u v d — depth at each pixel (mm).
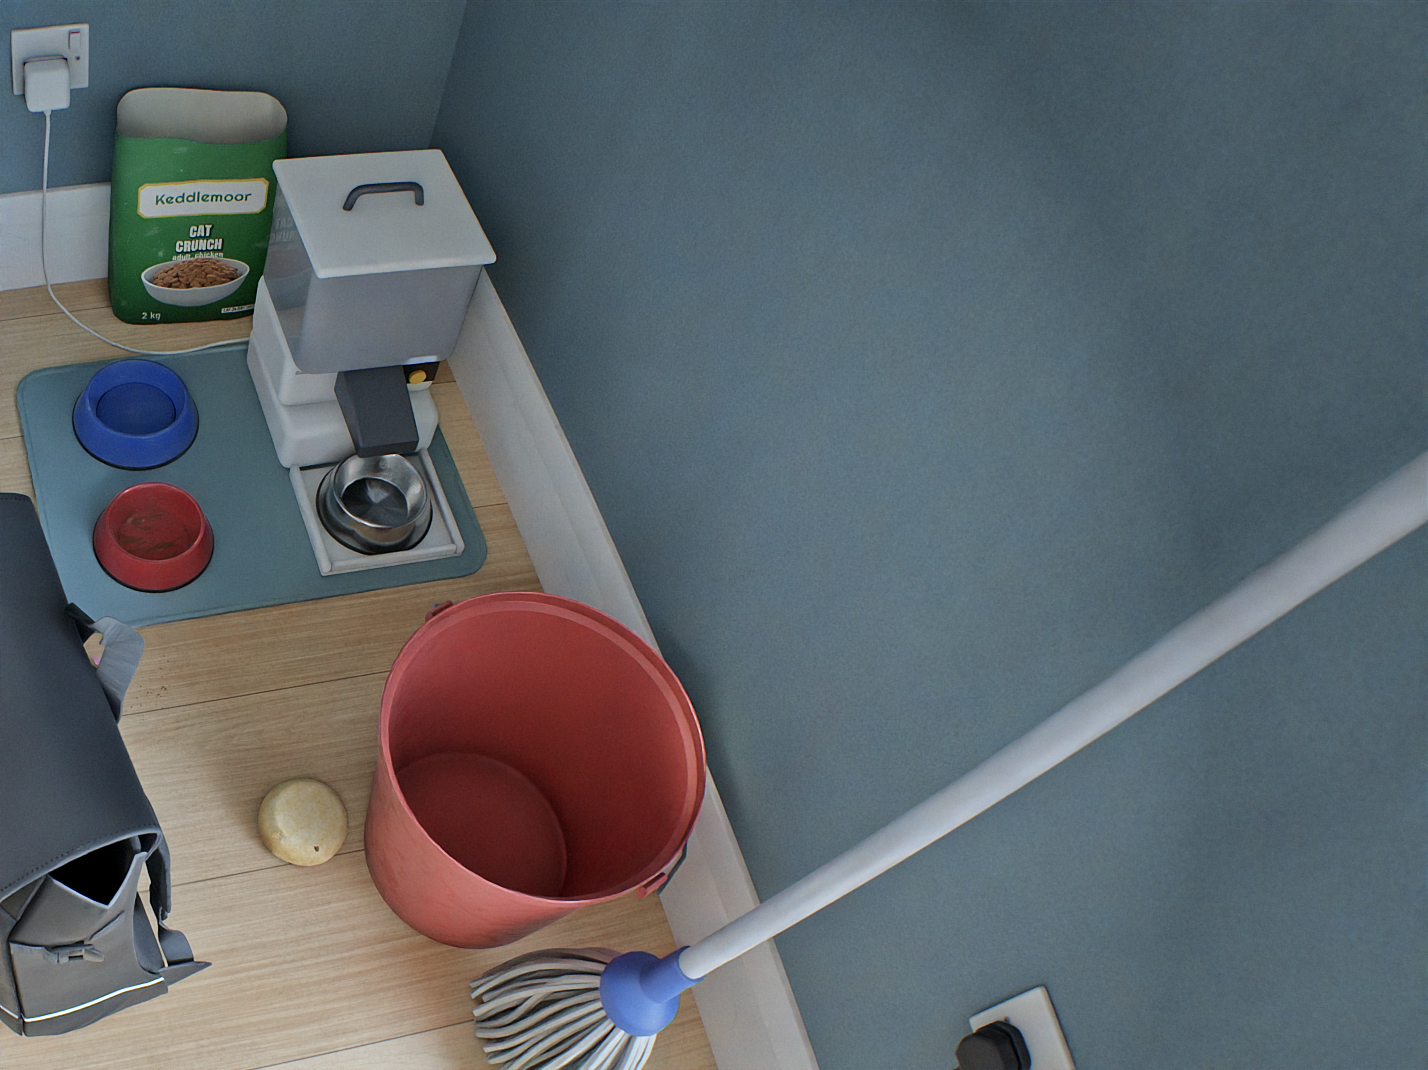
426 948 1230
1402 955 489
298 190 1252
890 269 799
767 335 960
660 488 1174
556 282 1298
